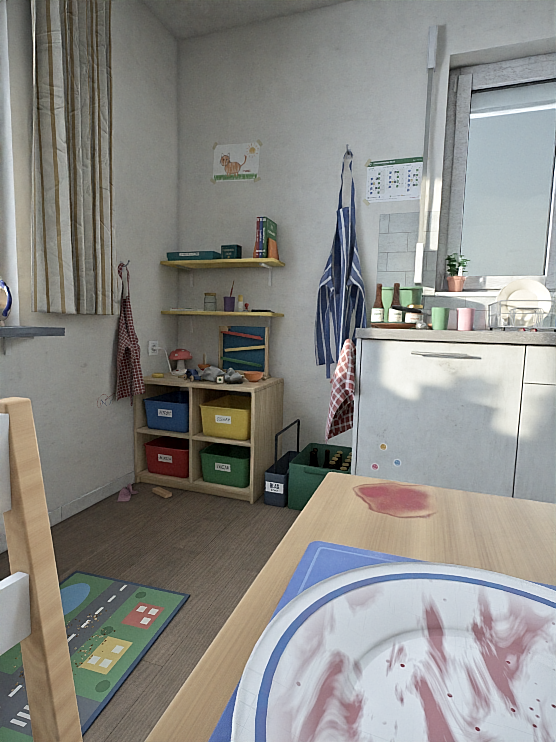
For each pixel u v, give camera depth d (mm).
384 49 2111
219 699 183
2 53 1533
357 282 2186
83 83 1702
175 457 2264
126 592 1386
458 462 1626
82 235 1713
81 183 1692
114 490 2187
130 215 2189
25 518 381
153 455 2312
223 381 2164
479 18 1962
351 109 2190
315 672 175
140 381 2148
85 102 1710
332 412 1773
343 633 198
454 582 234
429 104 2038
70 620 1250
